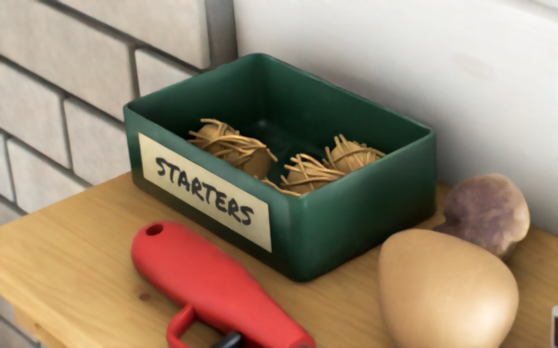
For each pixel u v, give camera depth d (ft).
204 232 2.483
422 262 2.059
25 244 2.486
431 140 2.396
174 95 2.636
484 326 2.003
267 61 2.721
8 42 3.585
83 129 3.435
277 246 2.314
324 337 2.190
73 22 3.285
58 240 2.491
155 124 2.494
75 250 2.458
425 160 2.403
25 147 3.771
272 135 2.764
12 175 3.909
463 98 2.464
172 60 3.054
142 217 2.541
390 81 2.603
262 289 2.181
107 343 2.213
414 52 2.522
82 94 3.376
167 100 2.629
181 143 2.437
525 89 2.339
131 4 3.054
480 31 2.372
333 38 2.689
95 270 2.398
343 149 2.532
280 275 2.349
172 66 3.028
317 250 2.303
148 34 3.044
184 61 3.020
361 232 2.358
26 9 3.443
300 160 2.489
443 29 2.441
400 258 2.088
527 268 2.323
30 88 3.585
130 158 2.601
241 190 2.335
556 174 2.354
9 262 2.438
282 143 2.733
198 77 2.659
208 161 2.388
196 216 2.487
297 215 2.253
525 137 2.379
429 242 2.084
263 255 2.358
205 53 2.921
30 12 3.432
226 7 2.899
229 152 2.571
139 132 2.539
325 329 2.209
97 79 3.291
